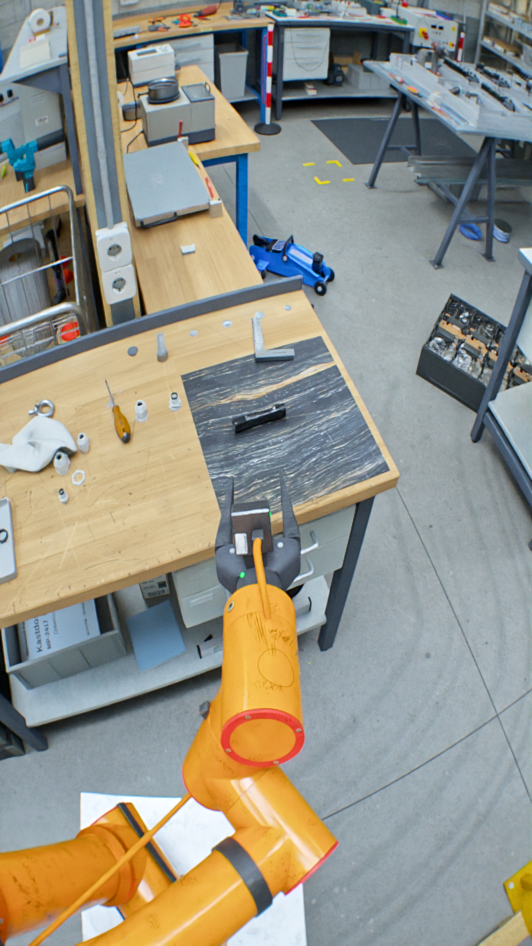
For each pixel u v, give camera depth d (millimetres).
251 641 490
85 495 1116
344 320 2837
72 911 438
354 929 1364
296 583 1400
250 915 416
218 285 1500
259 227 3311
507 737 1701
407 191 3728
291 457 1183
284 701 446
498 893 1388
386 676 1845
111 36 856
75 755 1641
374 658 1881
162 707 1762
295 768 1668
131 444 1191
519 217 3730
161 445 1192
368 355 2700
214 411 1245
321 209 3473
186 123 2058
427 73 2842
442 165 3290
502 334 2659
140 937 364
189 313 1405
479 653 1884
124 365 1322
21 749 1586
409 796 1609
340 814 1583
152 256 1579
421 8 4449
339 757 1689
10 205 1631
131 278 1246
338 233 3312
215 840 855
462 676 1838
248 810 478
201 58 3693
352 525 1324
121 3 3548
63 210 1805
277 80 4093
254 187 3616
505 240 3455
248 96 4225
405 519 2196
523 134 2582
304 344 1373
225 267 1548
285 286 1467
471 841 1505
